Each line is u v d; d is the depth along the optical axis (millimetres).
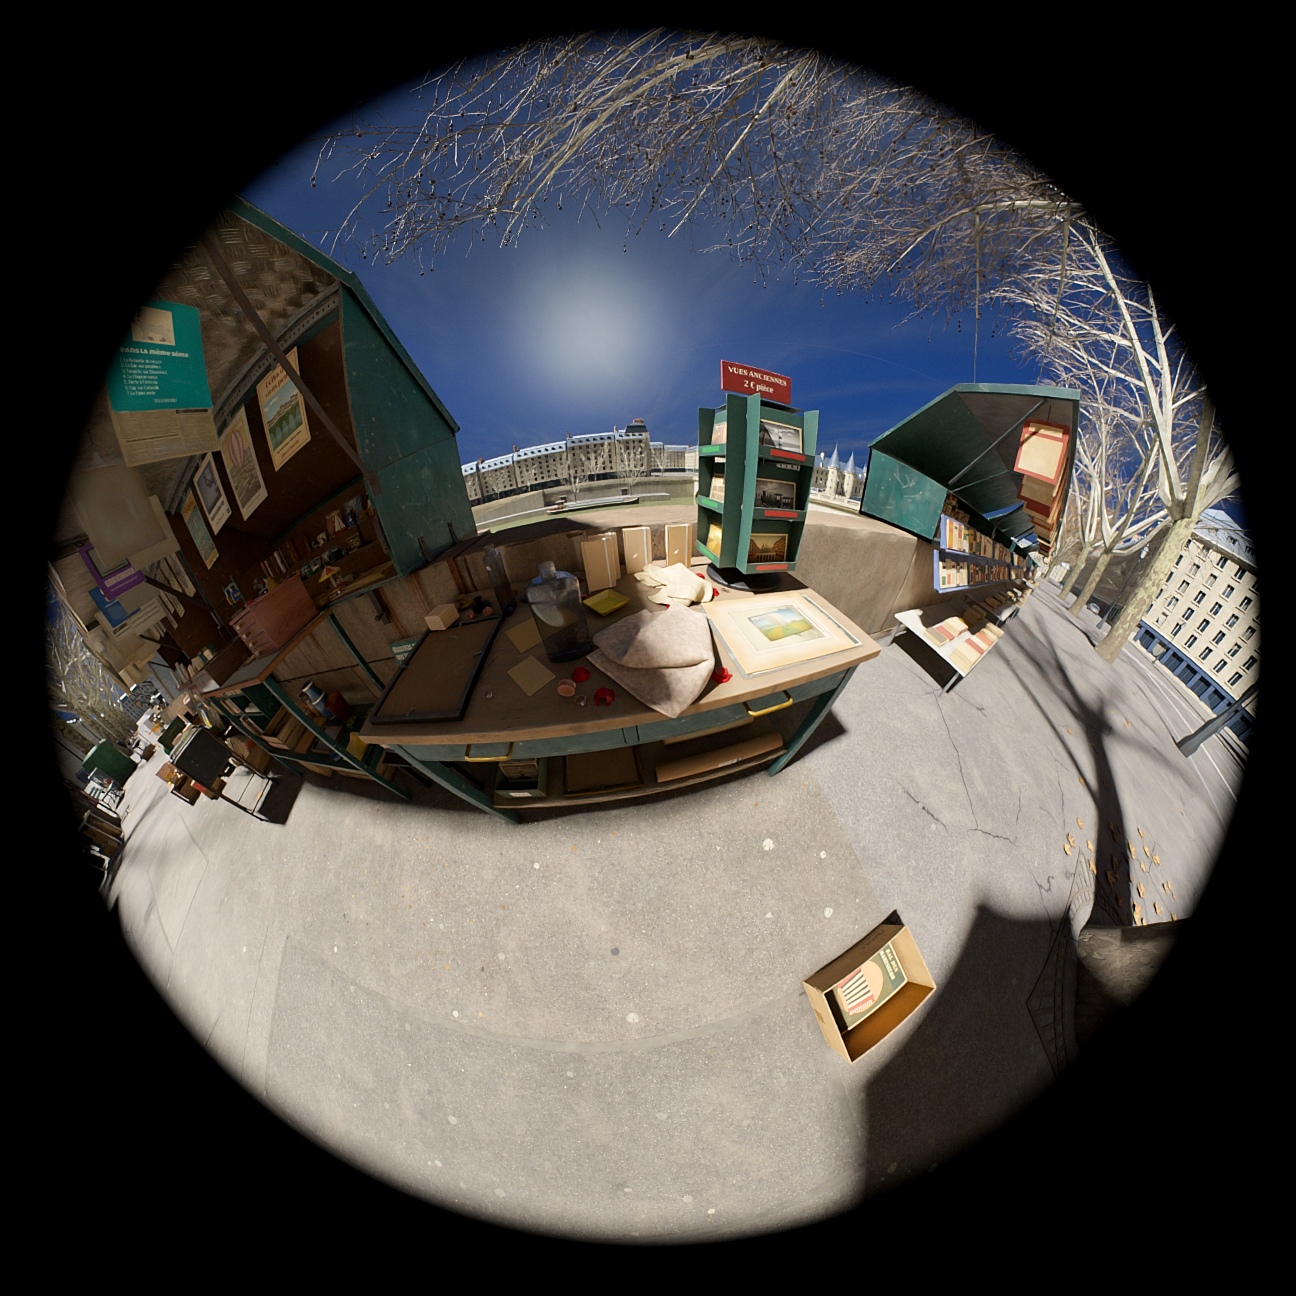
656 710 365
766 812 787
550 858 671
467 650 479
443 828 680
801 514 506
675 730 462
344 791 634
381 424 344
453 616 561
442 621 520
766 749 759
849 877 497
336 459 474
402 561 559
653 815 825
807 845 646
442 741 321
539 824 776
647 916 517
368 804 640
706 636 439
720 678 400
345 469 562
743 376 383
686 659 373
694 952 404
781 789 854
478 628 549
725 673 401
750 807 815
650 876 635
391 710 331
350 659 752
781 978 276
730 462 456
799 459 420
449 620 546
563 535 751
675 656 375
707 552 665
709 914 509
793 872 577
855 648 444
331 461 460
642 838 752
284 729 444
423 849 577
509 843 694
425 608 753
